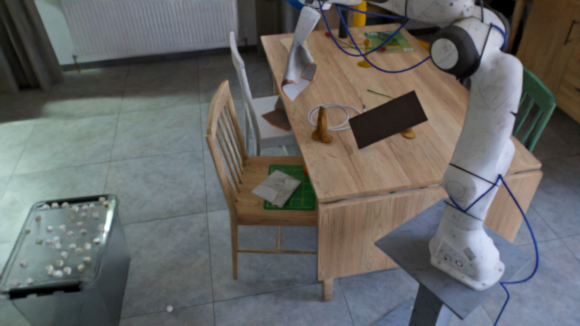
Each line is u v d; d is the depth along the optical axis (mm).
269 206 1885
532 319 1953
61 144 3043
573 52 2900
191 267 2209
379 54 2347
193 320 1980
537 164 1616
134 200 2594
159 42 3802
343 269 1735
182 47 3869
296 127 1826
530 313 1976
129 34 3707
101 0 3497
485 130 1023
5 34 3380
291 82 1449
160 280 2151
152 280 2151
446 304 1210
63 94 3582
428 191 1555
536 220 2417
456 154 1090
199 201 2579
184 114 3314
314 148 1713
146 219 2473
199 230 2402
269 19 3725
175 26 3744
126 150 2977
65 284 1642
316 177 1579
